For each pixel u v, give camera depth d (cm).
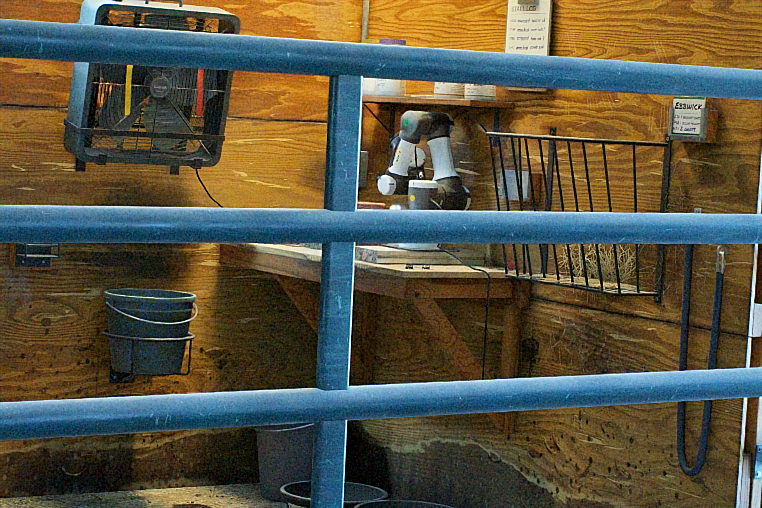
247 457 666.6
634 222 309.2
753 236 323.5
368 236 282.2
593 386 307.7
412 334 635.6
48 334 622.4
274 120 669.4
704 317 515.9
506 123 592.6
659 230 311.9
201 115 618.7
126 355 611.3
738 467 504.2
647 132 536.4
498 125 595.7
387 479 647.4
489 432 598.3
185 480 654.2
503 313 592.8
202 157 633.0
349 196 281.0
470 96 588.2
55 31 252.9
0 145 607.8
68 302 625.1
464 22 612.2
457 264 590.5
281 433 635.0
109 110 606.3
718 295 507.5
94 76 611.7
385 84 625.8
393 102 615.9
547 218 300.0
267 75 657.3
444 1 621.9
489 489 598.0
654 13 534.5
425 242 289.1
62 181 620.2
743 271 503.4
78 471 632.5
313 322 641.0
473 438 605.5
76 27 255.1
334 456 283.7
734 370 326.0
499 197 595.2
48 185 617.7
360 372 652.9
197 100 625.1
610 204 519.3
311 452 635.4
